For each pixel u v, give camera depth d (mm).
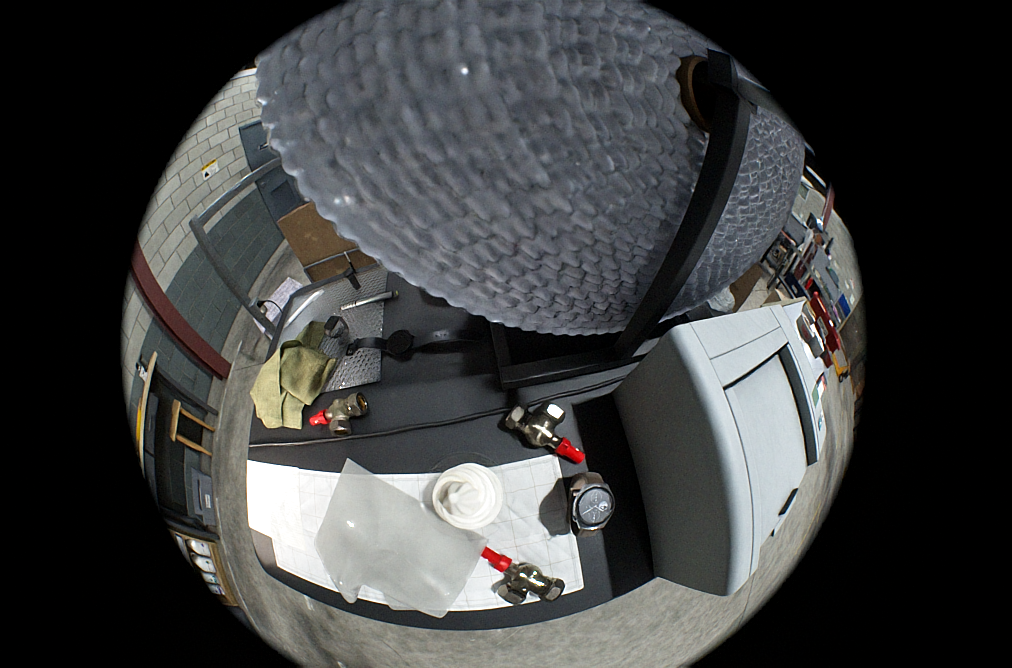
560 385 333
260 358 1170
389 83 58
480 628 142
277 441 279
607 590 163
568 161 126
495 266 200
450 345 377
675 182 128
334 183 105
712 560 77
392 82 58
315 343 386
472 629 141
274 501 215
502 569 184
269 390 298
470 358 362
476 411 317
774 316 185
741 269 228
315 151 81
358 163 101
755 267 653
